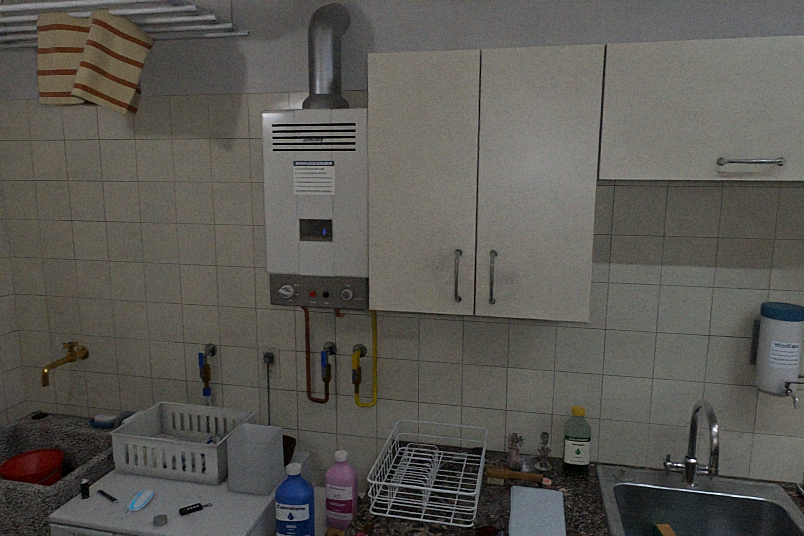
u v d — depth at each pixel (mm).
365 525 1516
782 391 1567
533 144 1454
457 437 1967
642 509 1738
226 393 2141
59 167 2145
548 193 1465
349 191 1683
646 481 1752
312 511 1650
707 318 1731
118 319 2194
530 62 1425
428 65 1480
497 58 1440
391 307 1606
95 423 2195
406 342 1954
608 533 1503
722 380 1750
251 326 2074
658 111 1379
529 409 1896
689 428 1723
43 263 2229
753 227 1665
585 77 1403
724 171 1369
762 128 1337
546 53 1414
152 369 2196
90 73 1525
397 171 1541
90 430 2174
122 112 1574
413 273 1576
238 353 2103
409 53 1486
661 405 1801
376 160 1549
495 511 1598
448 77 1474
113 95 1564
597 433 1860
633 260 1751
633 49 1370
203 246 2065
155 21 1618
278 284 1785
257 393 2112
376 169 1553
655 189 1706
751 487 1721
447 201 1525
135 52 1567
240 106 1950
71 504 1709
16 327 2297
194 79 1971
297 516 1622
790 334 1563
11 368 2282
